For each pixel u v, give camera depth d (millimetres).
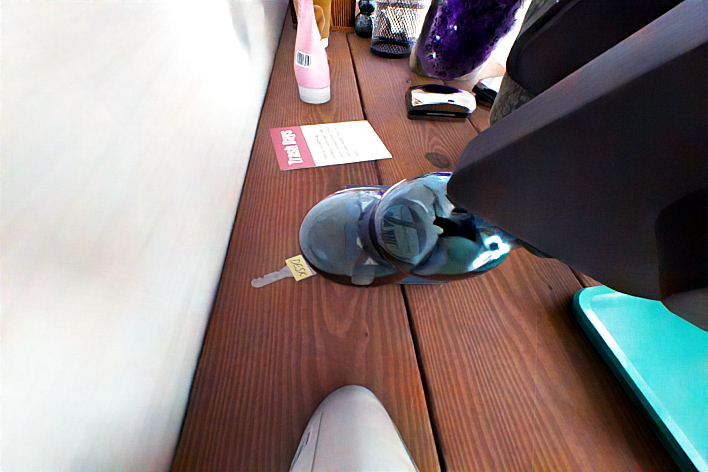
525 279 170
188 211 131
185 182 129
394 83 343
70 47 74
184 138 131
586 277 173
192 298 130
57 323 67
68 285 70
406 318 149
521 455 115
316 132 256
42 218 65
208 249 149
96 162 81
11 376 57
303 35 227
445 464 112
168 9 123
